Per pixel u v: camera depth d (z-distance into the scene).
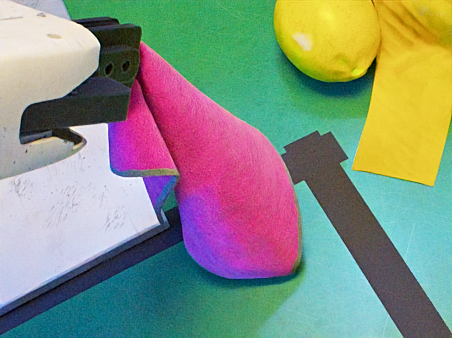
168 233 0.541
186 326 0.511
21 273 0.521
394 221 0.534
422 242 0.526
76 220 0.536
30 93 0.243
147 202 0.538
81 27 0.270
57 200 0.544
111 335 0.511
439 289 0.512
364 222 0.535
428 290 0.512
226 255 0.479
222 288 0.521
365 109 0.575
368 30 0.539
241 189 0.443
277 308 0.512
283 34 0.546
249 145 0.446
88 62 0.264
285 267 0.503
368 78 0.587
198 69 0.601
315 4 0.529
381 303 0.510
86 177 0.550
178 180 0.400
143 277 0.528
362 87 0.584
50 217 0.538
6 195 0.549
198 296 0.519
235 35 0.614
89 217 0.536
